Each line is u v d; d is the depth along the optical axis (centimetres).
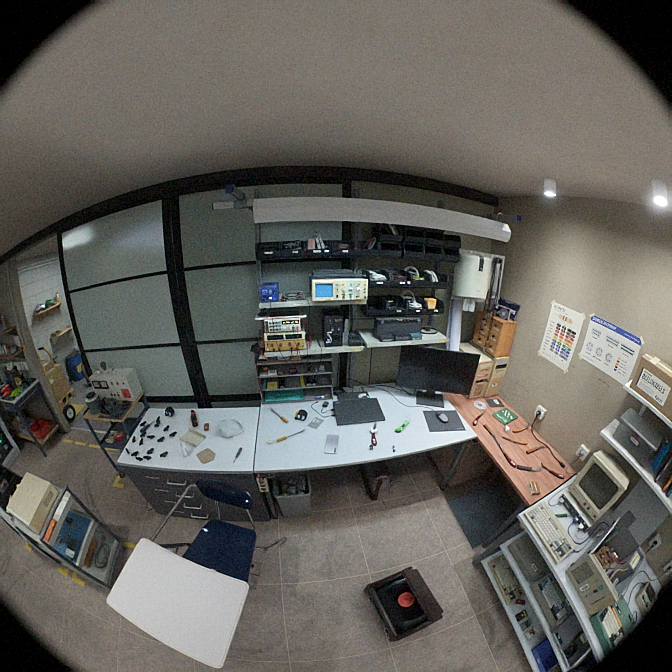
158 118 50.2
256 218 90.1
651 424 50.3
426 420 171.0
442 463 194.4
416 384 188.2
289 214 91.1
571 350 118.6
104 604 55.3
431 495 181.2
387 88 49.3
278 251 141.3
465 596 93.5
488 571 97.9
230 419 167.1
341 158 127.7
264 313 155.9
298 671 54.7
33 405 176.6
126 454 125.5
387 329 171.4
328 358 182.6
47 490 65.6
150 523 138.4
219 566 91.8
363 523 162.4
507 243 169.6
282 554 136.9
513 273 169.2
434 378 181.6
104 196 112.3
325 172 146.6
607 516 59.2
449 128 69.9
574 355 116.1
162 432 151.1
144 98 35.3
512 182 115.9
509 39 13.2
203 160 107.3
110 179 88.2
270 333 153.8
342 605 101.6
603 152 33.2
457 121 62.3
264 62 35.4
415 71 37.8
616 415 78.3
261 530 154.1
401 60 33.9
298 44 29.3
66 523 75.8
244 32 22.0
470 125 62.4
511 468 121.9
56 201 75.9
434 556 129.1
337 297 145.0
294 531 155.7
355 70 41.1
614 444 63.8
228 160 115.8
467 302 171.9
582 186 72.1
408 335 168.0
